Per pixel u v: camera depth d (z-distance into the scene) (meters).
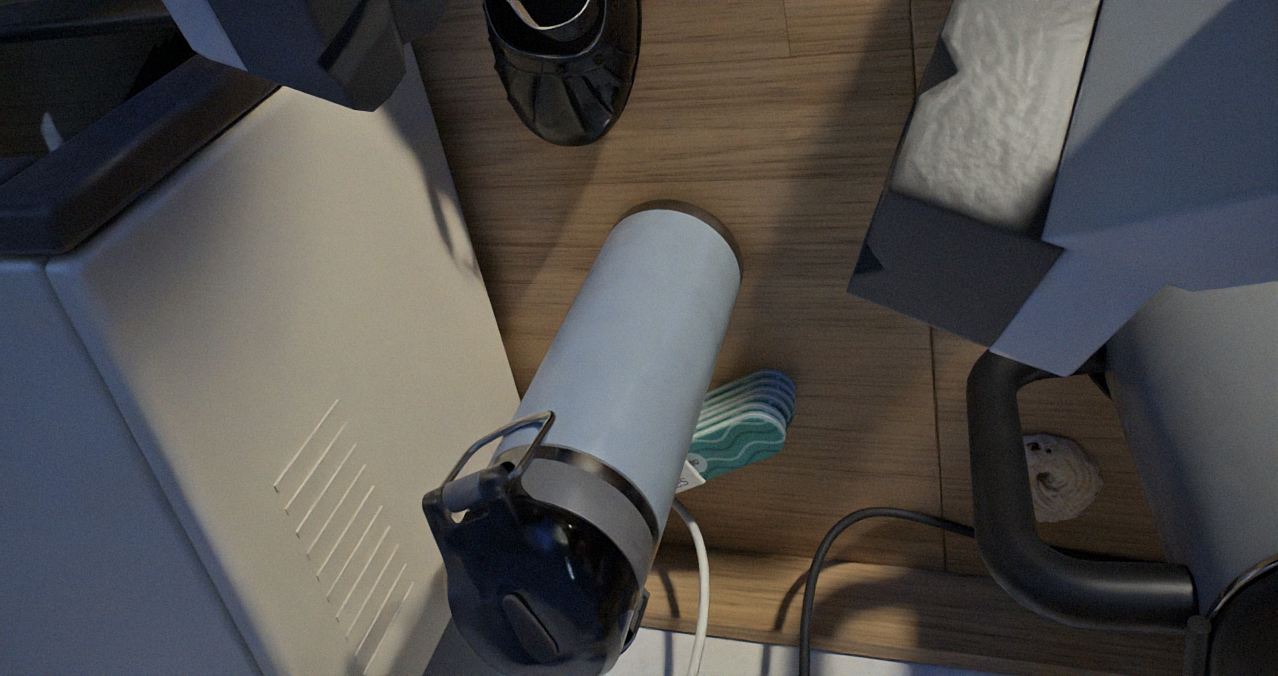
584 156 0.588
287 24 0.070
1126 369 0.451
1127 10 0.058
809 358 0.614
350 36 0.075
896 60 0.505
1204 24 0.052
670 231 0.548
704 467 0.624
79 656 0.506
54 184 0.360
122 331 0.374
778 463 0.665
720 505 0.700
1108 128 0.054
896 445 0.628
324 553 0.482
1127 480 0.591
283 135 0.461
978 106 0.058
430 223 0.579
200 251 0.411
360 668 0.506
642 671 0.668
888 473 0.641
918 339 0.584
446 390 0.591
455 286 0.604
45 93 0.631
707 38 0.529
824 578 0.682
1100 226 0.050
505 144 0.601
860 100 0.522
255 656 0.454
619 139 0.576
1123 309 0.056
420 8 0.082
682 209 0.567
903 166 0.057
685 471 0.629
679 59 0.540
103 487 0.420
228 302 0.426
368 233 0.522
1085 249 0.053
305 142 0.476
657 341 0.480
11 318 0.379
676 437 0.455
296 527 0.463
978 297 0.061
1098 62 0.058
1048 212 0.054
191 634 0.461
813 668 0.646
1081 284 0.055
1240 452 0.365
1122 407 0.455
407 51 0.561
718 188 0.573
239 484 0.429
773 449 0.600
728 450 0.611
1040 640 0.614
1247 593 0.335
